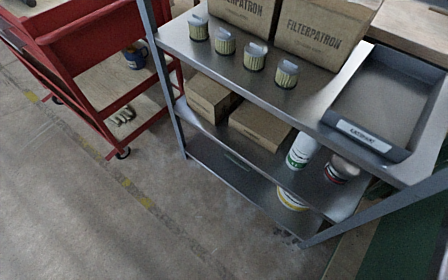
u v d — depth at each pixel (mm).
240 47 730
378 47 682
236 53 714
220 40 661
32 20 680
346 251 1034
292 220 1178
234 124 970
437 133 572
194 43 734
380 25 780
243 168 1318
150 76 1182
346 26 570
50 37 669
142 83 1159
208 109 943
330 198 850
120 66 1251
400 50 817
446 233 437
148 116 1404
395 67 689
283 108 601
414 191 492
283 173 899
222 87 943
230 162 1343
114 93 1147
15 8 740
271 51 723
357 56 722
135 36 1011
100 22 861
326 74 674
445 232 441
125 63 1265
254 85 643
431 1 285
